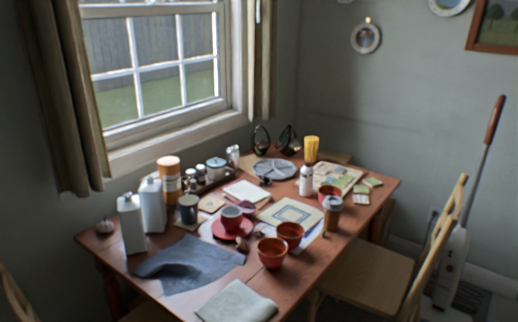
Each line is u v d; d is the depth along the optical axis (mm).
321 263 1169
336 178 1703
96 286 1543
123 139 1539
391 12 1909
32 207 1241
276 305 992
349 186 1615
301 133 2527
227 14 1829
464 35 1738
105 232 1303
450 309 1874
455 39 1766
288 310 995
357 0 1999
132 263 1168
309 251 1224
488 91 1750
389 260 1625
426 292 2034
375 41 1994
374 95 2113
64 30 1031
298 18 2236
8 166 1147
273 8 1768
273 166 1786
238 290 1054
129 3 1449
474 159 1885
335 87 2253
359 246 1717
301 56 2332
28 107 1149
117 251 1223
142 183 1291
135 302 1606
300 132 2530
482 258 2022
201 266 1153
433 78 1884
